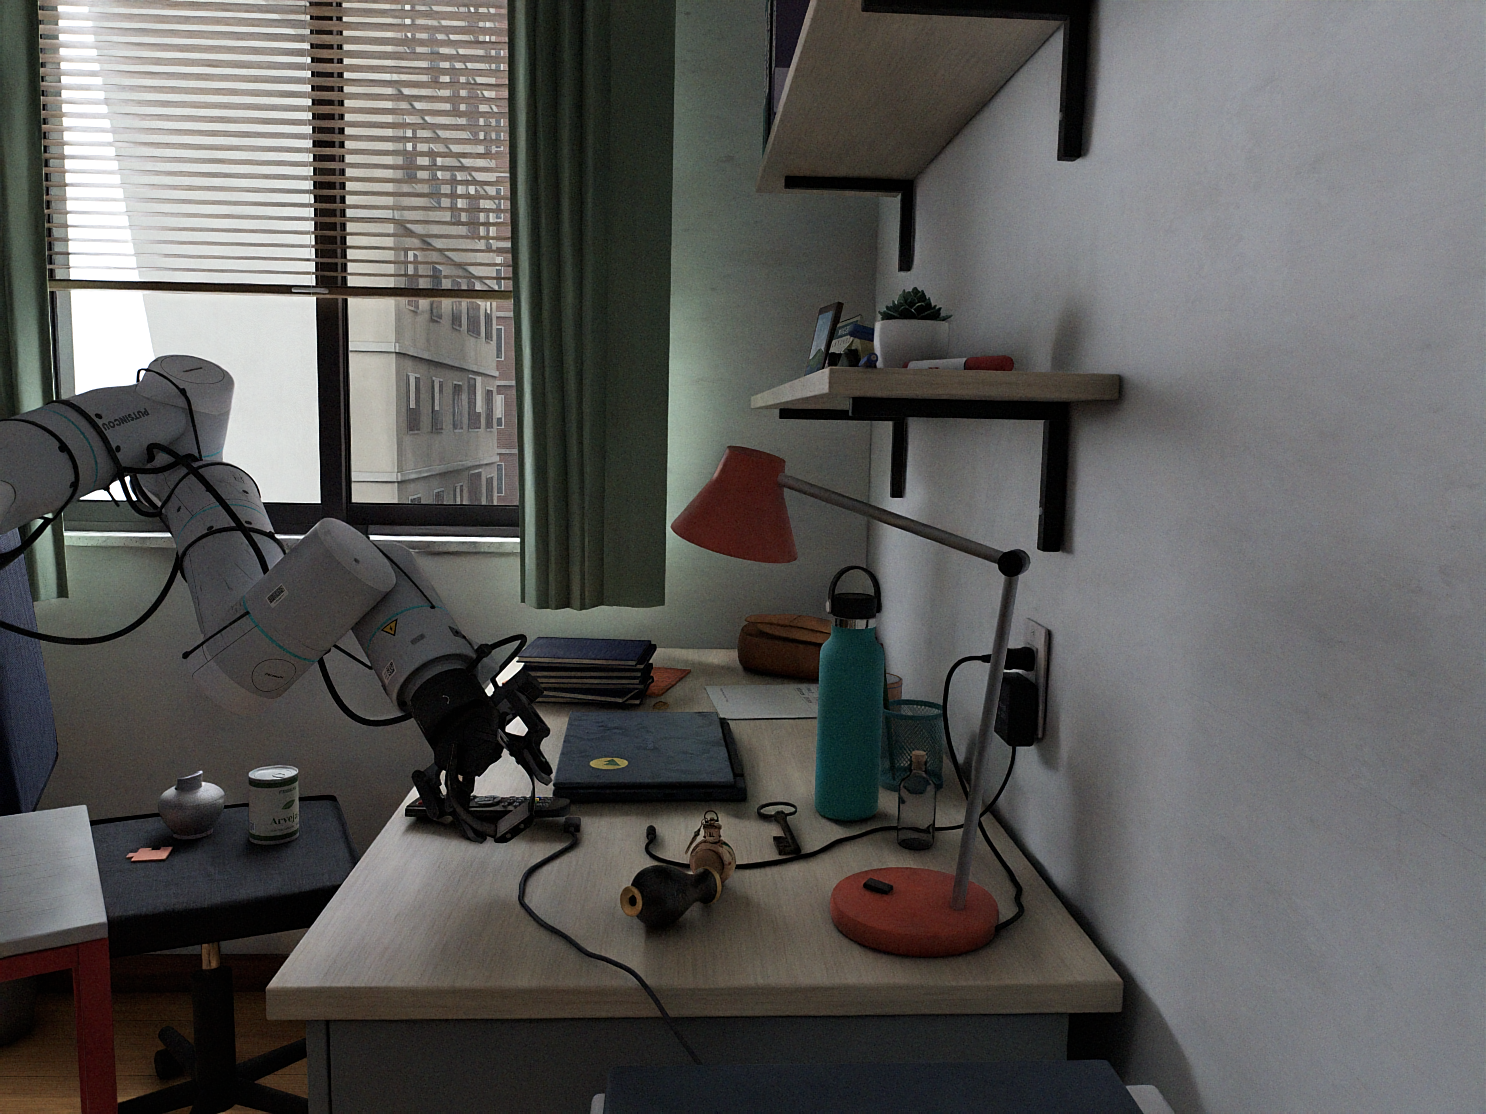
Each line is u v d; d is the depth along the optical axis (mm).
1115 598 992
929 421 1750
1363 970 625
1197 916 827
